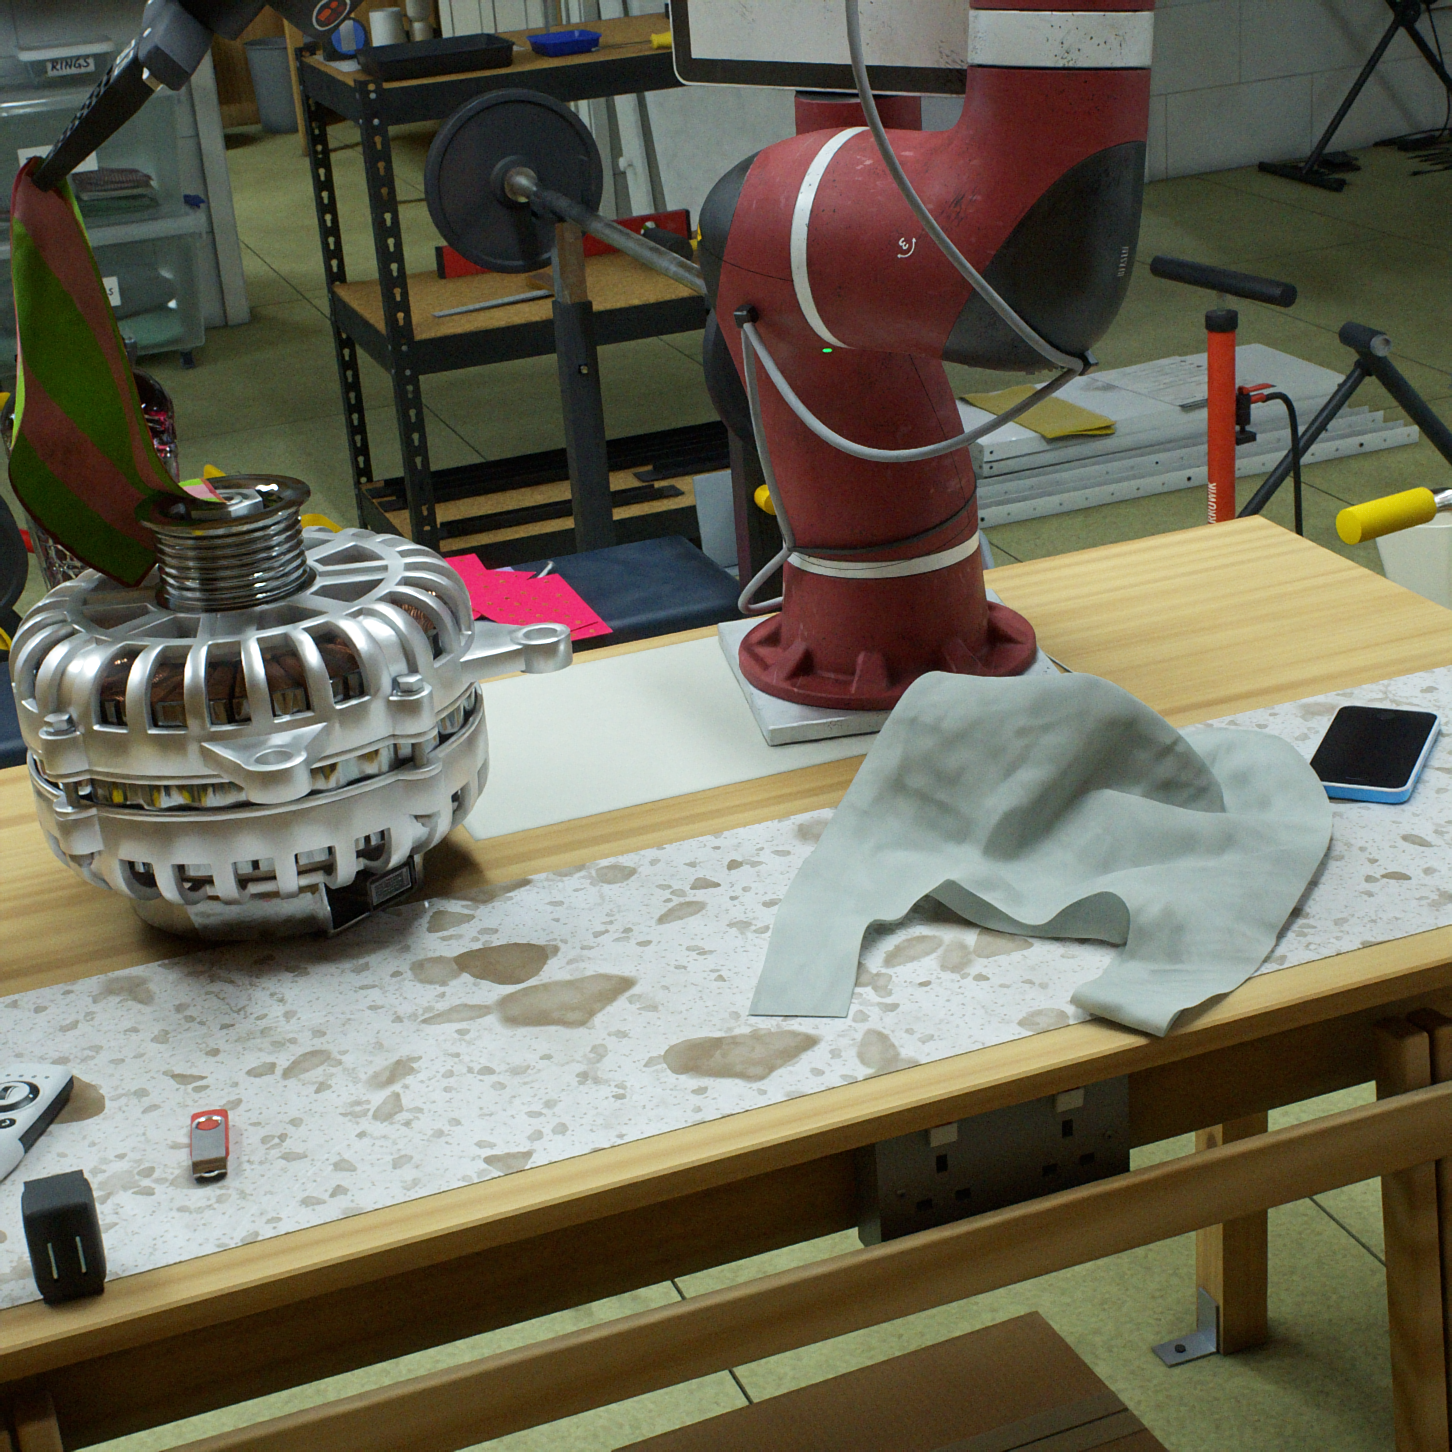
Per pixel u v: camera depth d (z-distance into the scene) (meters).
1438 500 2.221
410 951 1.497
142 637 1.447
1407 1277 1.455
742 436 2.398
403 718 1.449
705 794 1.673
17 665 1.474
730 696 1.825
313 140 4.270
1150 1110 1.427
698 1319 1.279
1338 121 6.822
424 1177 1.272
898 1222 1.349
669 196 6.080
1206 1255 2.279
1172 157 7.004
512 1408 1.254
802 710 1.753
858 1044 1.361
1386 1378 2.247
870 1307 1.312
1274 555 2.012
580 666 1.900
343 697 1.448
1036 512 4.454
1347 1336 2.304
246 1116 1.339
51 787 1.480
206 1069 1.387
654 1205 1.329
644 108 6.142
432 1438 1.242
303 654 1.421
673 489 4.314
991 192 1.495
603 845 1.612
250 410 5.493
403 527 4.247
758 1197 1.351
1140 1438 1.871
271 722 1.415
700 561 3.007
